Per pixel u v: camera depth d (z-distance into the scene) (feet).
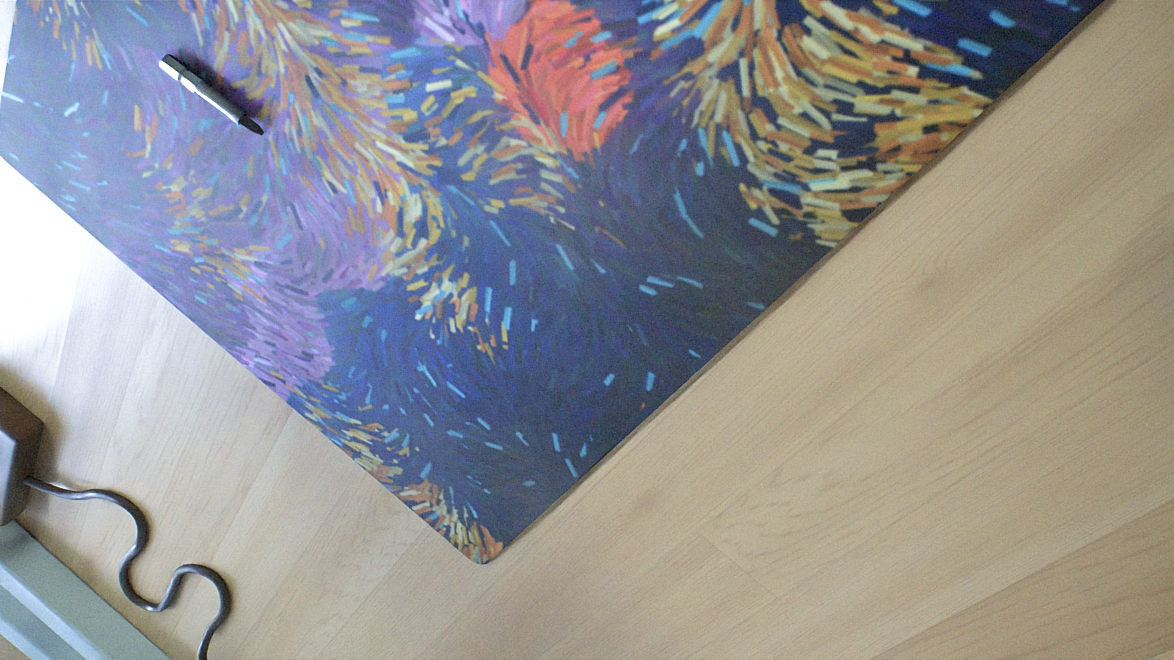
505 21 1.088
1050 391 1.053
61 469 2.123
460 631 1.788
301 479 1.749
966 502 1.173
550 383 1.350
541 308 1.285
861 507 1.244
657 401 1.284
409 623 1.848
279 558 1.927
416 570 1.745
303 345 1.535
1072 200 0.940
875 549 1.270
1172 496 1.056
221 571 2.056
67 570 2.364
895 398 1.139
